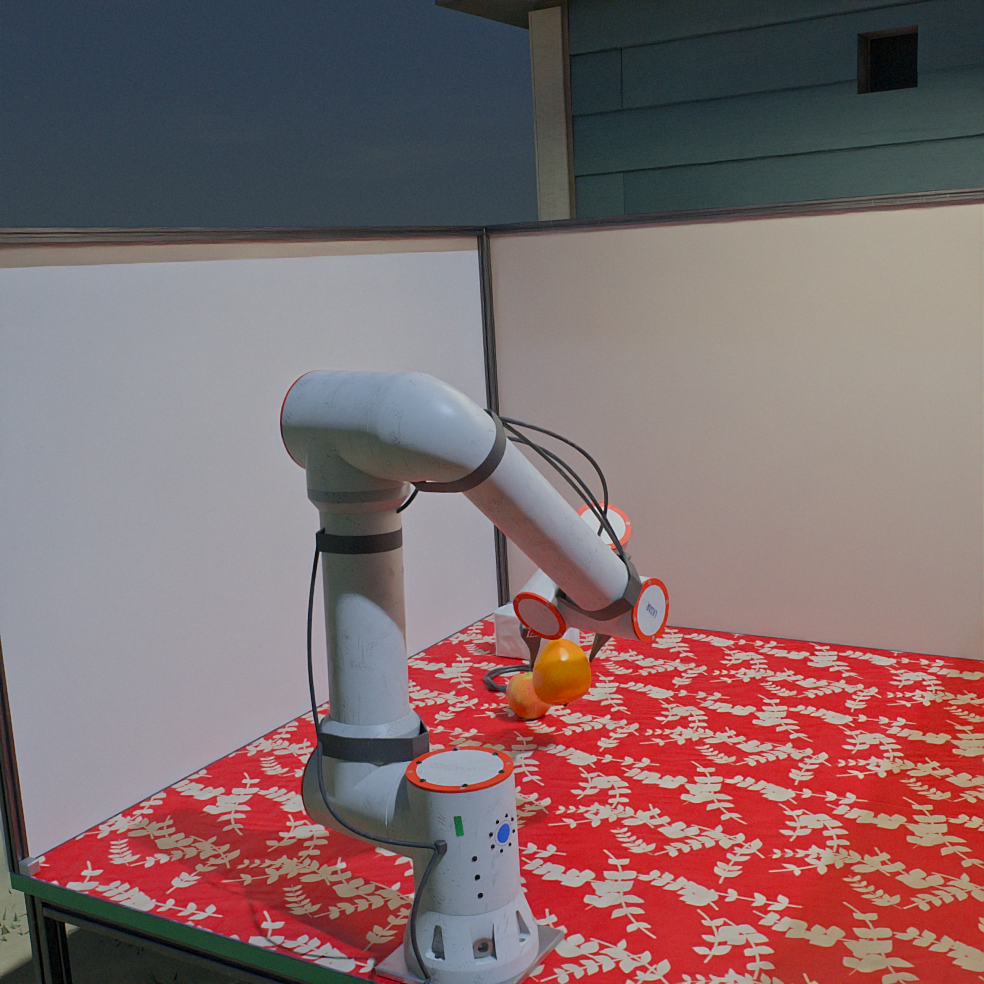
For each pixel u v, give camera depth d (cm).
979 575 218.0
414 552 240.1
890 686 210.1
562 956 134.6
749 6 240.1
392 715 136.7
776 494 234.2
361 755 135.0
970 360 212.1
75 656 169.5
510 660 235.0
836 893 144.4
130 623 177.8
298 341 207.1
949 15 222.5
